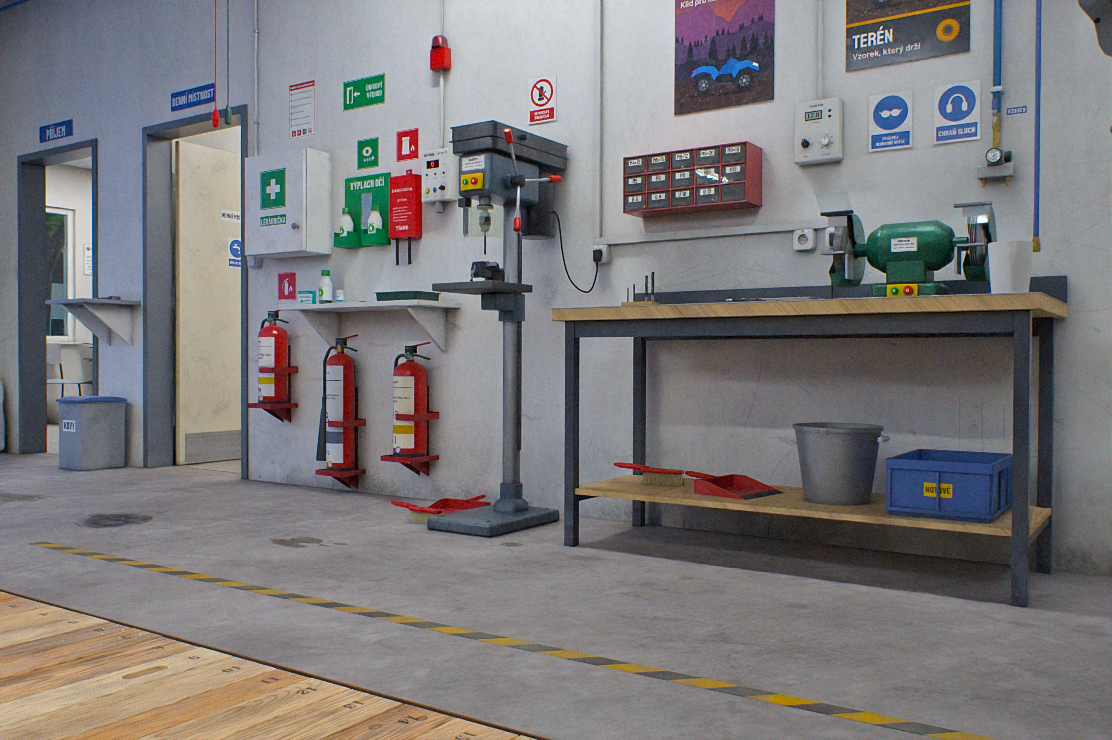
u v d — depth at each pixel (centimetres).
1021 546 260.1
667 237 382.0
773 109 359.0
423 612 252.6
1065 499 305.8
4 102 678.4
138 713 180.4
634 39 392.1
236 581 286.6
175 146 596.2
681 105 379.9
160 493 474.7
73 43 627.5
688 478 373.6
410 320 463.2
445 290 372.3
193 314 604.6
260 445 526.6
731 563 315.4
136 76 588.2
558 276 414.4
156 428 588.7
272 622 242.4
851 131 342.7
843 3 343.8
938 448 327.3
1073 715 180.6
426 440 449.8
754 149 354.6
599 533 369.3
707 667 208.1
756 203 356.8
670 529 378.7
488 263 374.9
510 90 427.8
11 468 580.4
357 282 483.1
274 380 499.0
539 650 219.5
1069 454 305.0
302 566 308.3
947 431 325.6
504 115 429.9
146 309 583.1
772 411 360.6
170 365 596.2
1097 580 292.8
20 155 664.7
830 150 341.5
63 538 354.8
